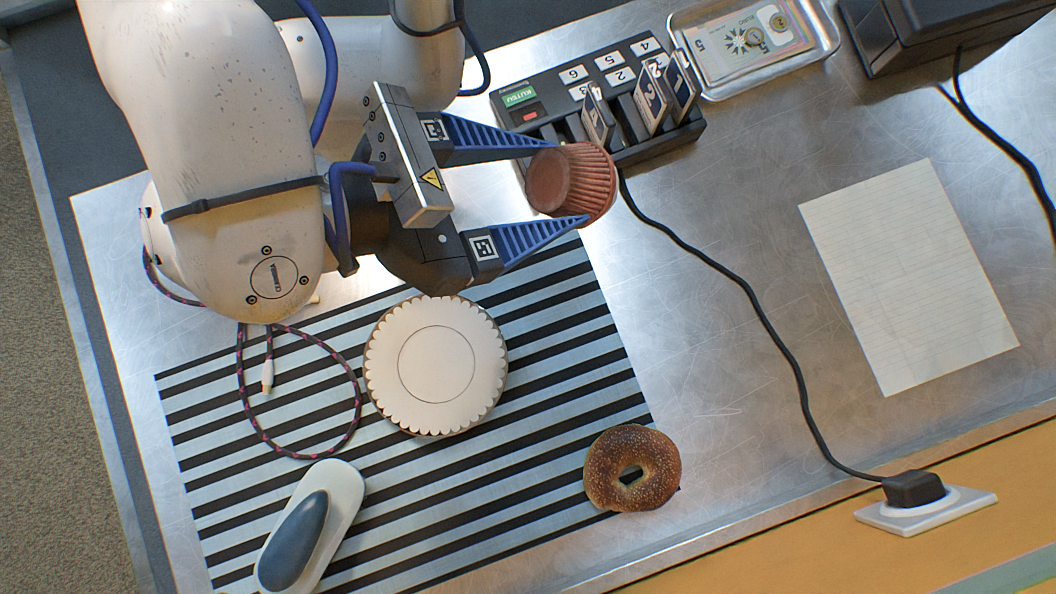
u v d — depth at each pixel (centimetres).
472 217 76.5
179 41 27.9
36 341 166.4
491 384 71.6
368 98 40.1
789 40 78.9
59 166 173.6
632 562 66.4
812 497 67.3
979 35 74.9
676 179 77.1
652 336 74.2
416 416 71.2
